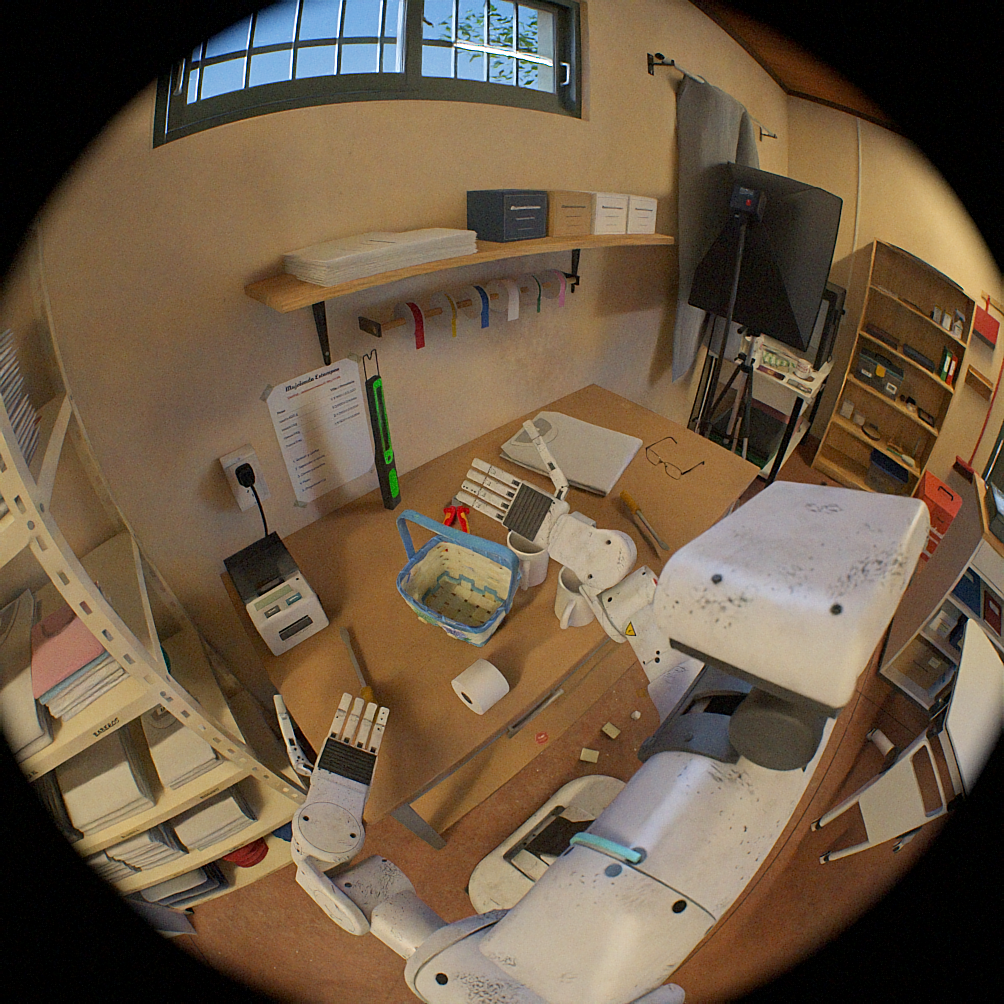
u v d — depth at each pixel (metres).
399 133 0.665
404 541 0.754
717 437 2.430
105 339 0.500
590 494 1.110
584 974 0.110
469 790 1.138
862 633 0.104
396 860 1.094
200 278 0.585
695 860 0.141
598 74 0.819
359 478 1.078
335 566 0.931
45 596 0.509
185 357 0.640
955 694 0.640
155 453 0.676
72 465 0.538
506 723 0.687
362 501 1.088
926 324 1.706
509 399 1.314
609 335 1.495
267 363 0.770
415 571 0.803
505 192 0.717
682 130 1.125
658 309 1.634
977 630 0.765
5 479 0.206
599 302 1.367
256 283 0.651
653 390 1.930
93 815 0.393
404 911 0.325
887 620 0.112
